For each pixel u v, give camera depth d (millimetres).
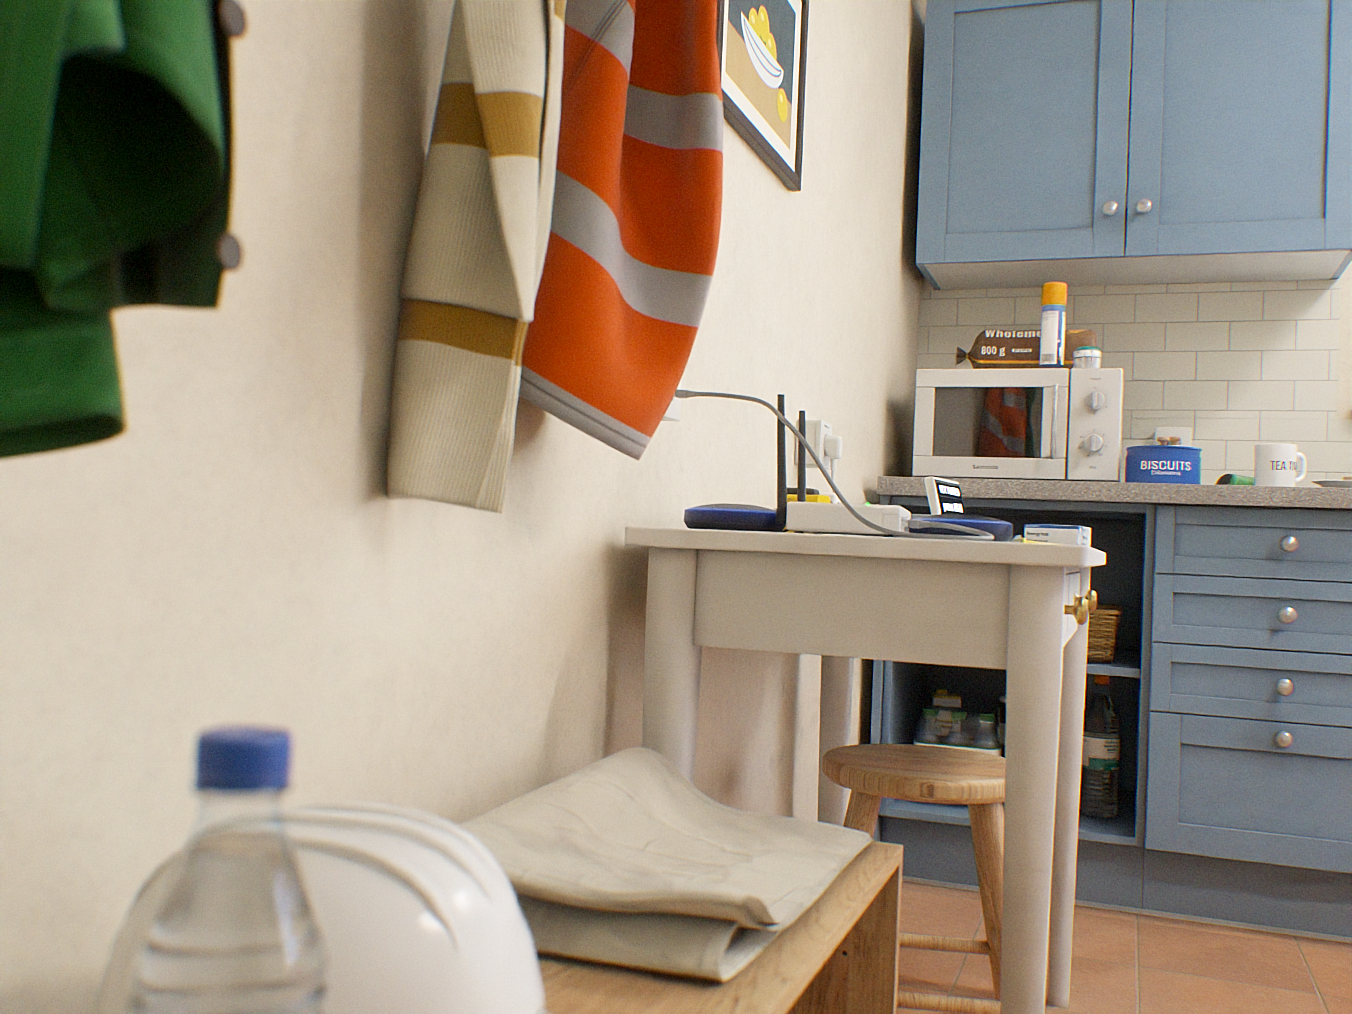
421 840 628
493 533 1161
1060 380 2800
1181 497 2525
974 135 3029
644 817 1129
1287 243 2769
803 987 837
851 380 2600
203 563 799
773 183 2005
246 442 834
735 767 1909
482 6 925
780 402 1456
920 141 3309
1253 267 2936
